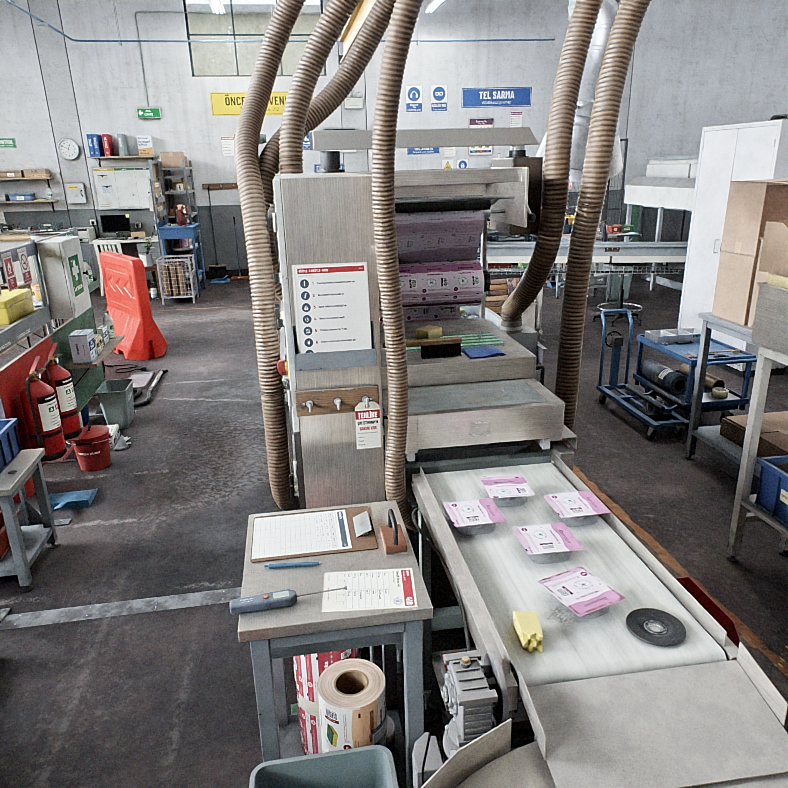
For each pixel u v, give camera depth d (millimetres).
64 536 3455
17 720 2313
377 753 1525
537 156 2777
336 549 1677
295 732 2020
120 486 3980
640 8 2439
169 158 9886
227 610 2836
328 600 1486
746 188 3435
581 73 2612
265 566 1612
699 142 11872
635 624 1381
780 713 1186
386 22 2941
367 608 1456
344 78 3002
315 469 2105
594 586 1454
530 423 2145
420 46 10689
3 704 2384
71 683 2467
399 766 1898
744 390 4451
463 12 10627
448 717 1844
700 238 5947
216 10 9555
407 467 2217
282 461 3043
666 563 3073
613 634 1369
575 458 4166
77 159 10474
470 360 2347
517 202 2520
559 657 1310
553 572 1577
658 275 9593
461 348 2476
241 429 4787
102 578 3089
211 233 11119
